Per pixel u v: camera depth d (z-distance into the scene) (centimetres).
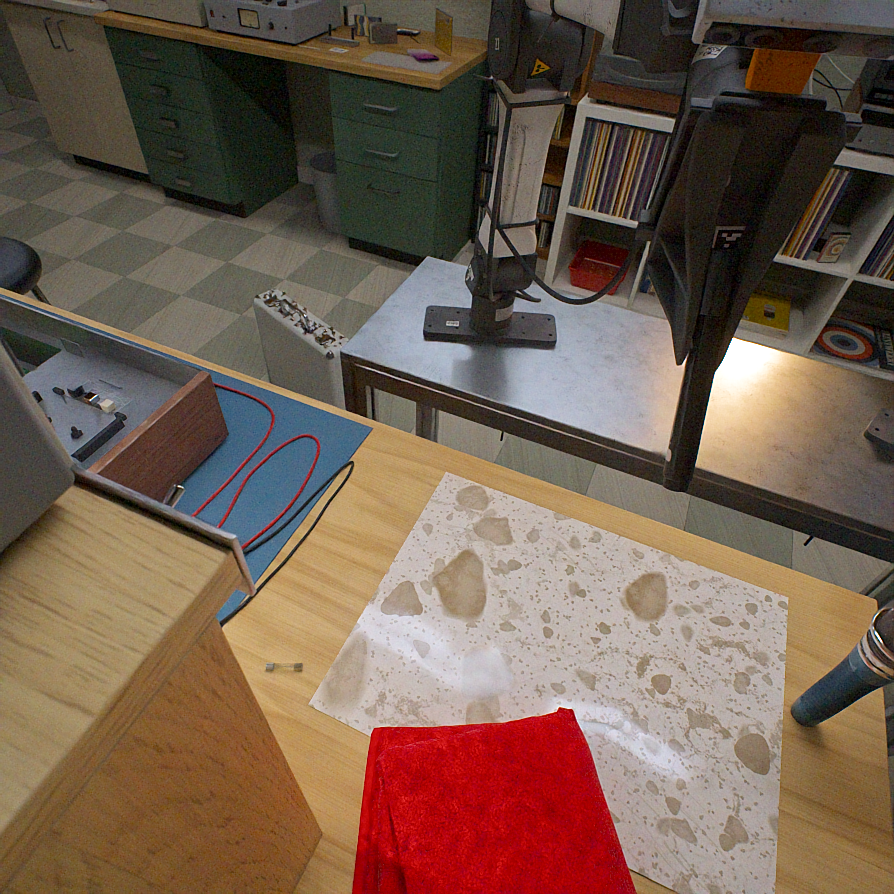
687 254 31.7
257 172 295.4
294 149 315.8
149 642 17.1
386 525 65.2
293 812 35.9
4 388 16.3
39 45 281.3
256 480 68.4
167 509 19.9
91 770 16.3
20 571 18.5
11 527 17.8
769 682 54.9
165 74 253.4
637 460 76.4
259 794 29.4
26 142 350.1
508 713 52.0
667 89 199.6
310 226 295.7
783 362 88.0
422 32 249.6
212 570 18.8
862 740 51.9
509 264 78.0
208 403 66.4
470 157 257.6
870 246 201.2
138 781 18.7
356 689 52.8
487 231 76.0
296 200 314.3
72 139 312.9
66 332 71.5
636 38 39.5
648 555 63.9
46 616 17.5
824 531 71.7
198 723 21.1
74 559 18.9
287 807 34.5
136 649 17.0
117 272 259.8
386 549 63.1
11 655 16.7
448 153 234.4
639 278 242.0
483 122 250.9
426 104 216.4
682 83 199.5
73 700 16.0
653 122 203.3
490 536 64.6
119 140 299.9
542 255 282.2
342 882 43.4
